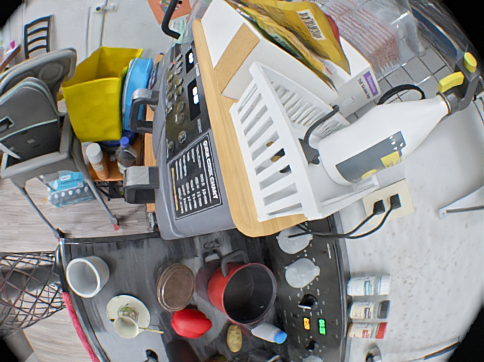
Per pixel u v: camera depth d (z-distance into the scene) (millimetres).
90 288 191
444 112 54
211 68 148
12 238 348
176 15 427
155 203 317
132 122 315
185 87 222
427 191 163
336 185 193
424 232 161
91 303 206
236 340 309
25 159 262
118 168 669
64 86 246
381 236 258
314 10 68
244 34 98
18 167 210
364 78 142
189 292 255
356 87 162
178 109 219
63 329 366
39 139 256
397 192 211
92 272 237
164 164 230
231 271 343
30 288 177
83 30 515
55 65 162
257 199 109
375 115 117
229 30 119
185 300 245
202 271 383
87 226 860
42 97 163
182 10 410
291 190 135
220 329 334
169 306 226
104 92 358
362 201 308
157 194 270
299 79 127
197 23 193
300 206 134
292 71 117
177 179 203
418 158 180
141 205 1151
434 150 141
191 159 188
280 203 89
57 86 233
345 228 345
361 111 288
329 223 316
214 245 427
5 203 357
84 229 838
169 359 196
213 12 158
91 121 413
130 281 284
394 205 183
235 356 307
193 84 208
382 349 139
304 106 146
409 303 143
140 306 264
